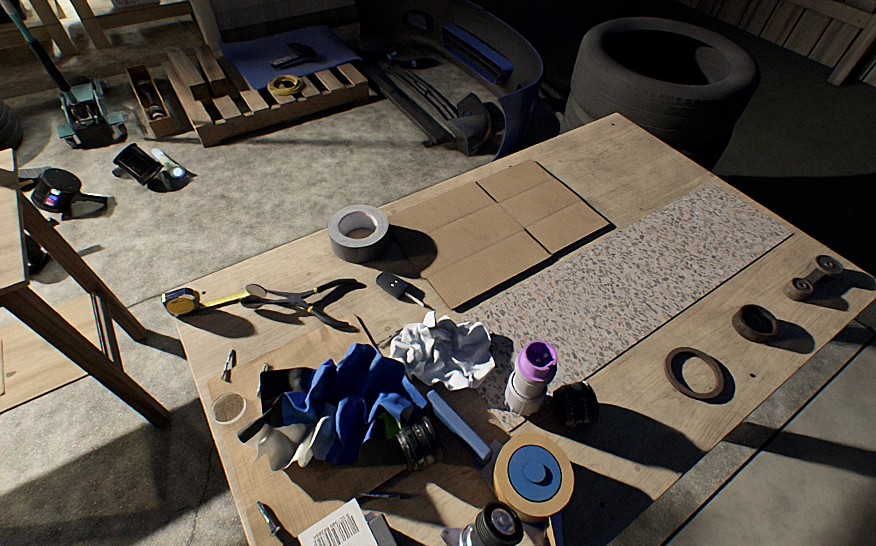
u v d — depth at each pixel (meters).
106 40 3.060
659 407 0.744
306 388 0.731
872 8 3.009
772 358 0.813
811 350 0.827
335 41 2.988
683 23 1.763
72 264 1.339
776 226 1.035
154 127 2.417
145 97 2.650
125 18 3.069
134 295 1.797
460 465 0.673
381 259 0.925
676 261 0.952
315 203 2.180
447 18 3.030
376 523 0.554
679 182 1.126
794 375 1.687
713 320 0.861
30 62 2.920
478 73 2.876
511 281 0.902
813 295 0.910
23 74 2.823
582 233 0.986
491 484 0.654
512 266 0.918
